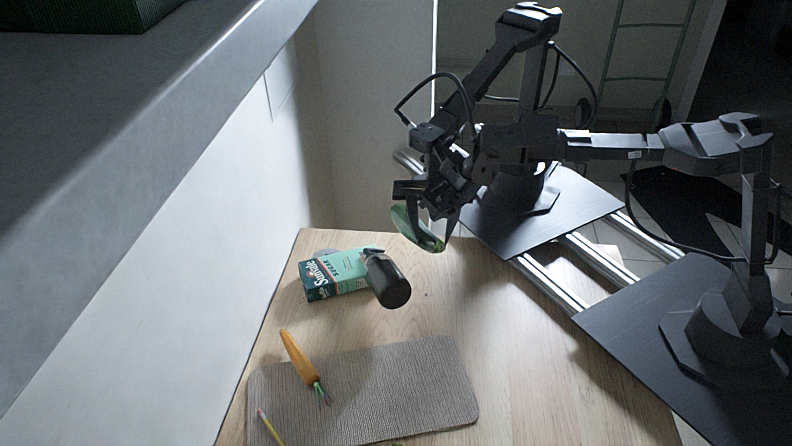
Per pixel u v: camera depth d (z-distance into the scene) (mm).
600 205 1306
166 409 721
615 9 2901
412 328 1058
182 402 765
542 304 1103
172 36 139
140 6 137
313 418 903
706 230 2434
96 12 137
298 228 1308
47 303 84
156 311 683
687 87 3107
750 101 3459
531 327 1056
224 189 869
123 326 614
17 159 92
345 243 1264
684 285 1089
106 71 121
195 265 782
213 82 137
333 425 893
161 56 128
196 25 145
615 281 1137
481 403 925
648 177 2774
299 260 1220
